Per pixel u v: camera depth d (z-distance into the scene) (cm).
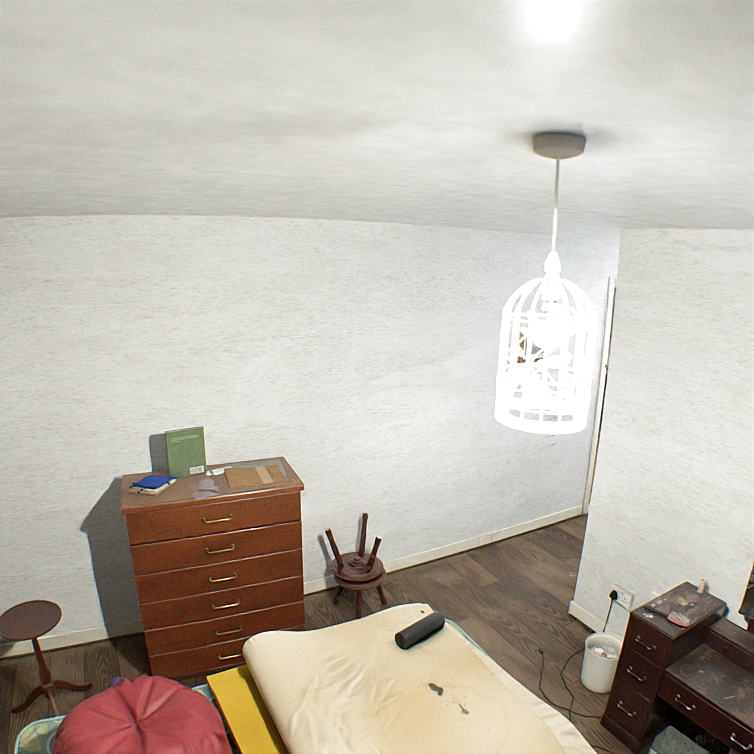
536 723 163.5
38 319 239.4
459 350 360.7
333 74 60.1
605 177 121.8
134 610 292.7
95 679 254.9
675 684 199.4
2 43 43.2
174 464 260.3
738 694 185.1
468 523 400.4
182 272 267.6
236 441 301.4
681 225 222.3
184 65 55.3
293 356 306.6
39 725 166.9
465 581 363.8
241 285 283.6
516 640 301.7
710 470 236.3
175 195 178.0
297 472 323.8
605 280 415.0
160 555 239.9
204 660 261.3
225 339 286.0
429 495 376.2
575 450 441.1
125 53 50.2
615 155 96.5
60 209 205.1
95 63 52.2
